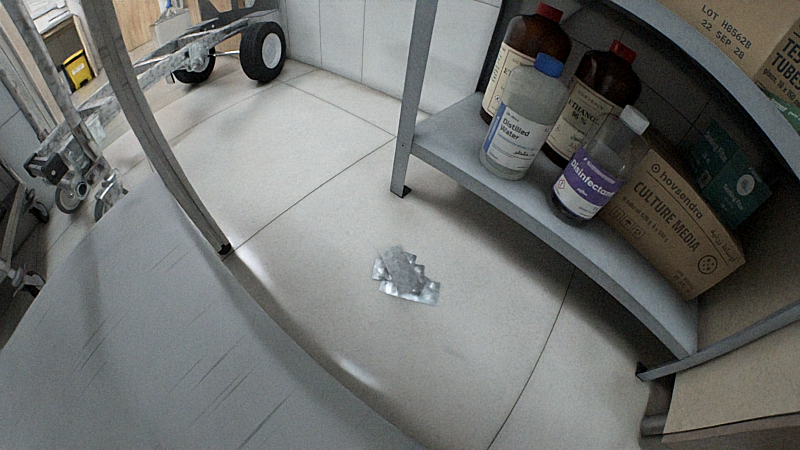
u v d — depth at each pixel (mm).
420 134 485
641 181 322
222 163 623
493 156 418
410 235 548
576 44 407
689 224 275
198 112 771
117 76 153
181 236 239
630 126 250
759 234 193
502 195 415
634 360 421
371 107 821
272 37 801
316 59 972
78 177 314
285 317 429
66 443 82
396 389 384
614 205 386
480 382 398
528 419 363
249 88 873
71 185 298
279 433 159
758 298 162
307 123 742
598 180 311
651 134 320
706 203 237
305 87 882
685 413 225
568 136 432
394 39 704
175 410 150
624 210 374
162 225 244
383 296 470
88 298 179
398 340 429
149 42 1829
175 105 809
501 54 421
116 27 114
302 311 439
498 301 484
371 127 752
